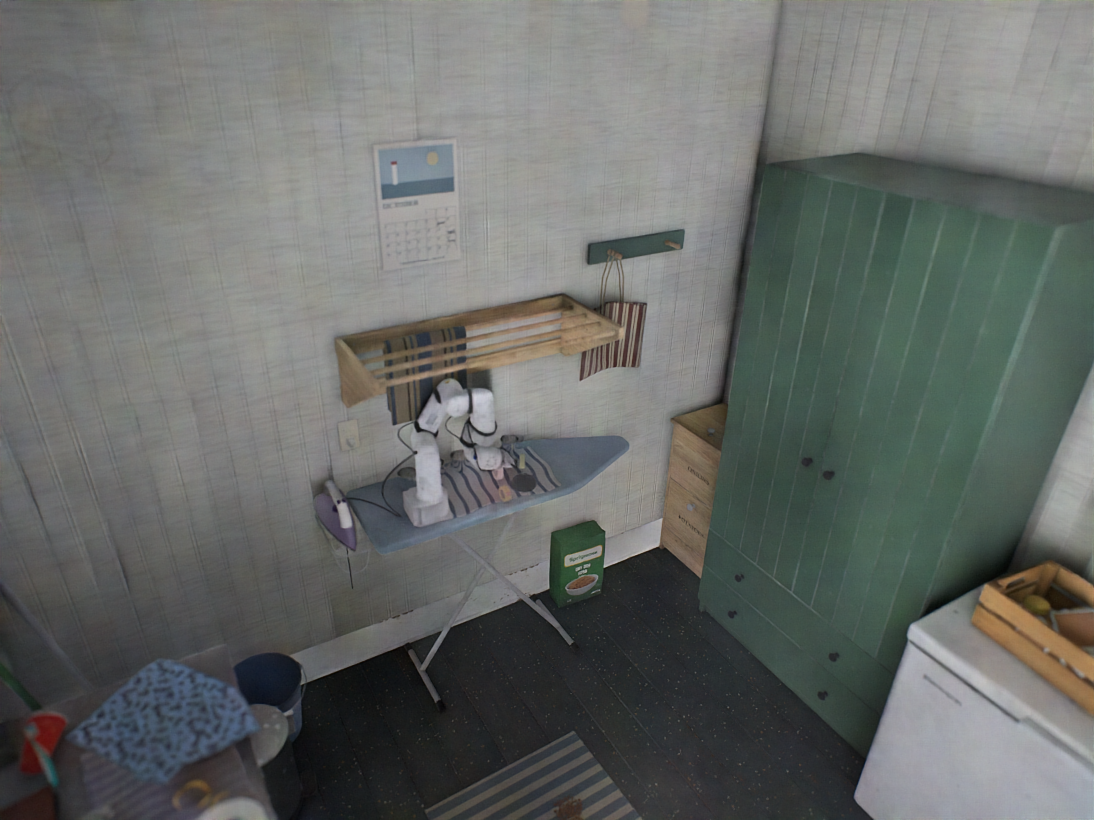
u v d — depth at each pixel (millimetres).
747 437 2789
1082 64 1982
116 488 2300
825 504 2522
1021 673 1974
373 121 2212
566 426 3126
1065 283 1835
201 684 1858
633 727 2810
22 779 1636
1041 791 1902
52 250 1949
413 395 2559
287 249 2248
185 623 2626
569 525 3397
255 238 2189
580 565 3299
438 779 2618
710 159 2899
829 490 2492
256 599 2730
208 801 1587
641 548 3712
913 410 2143
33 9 1730
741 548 2967
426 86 2245
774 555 2805
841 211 2202
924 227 1987
